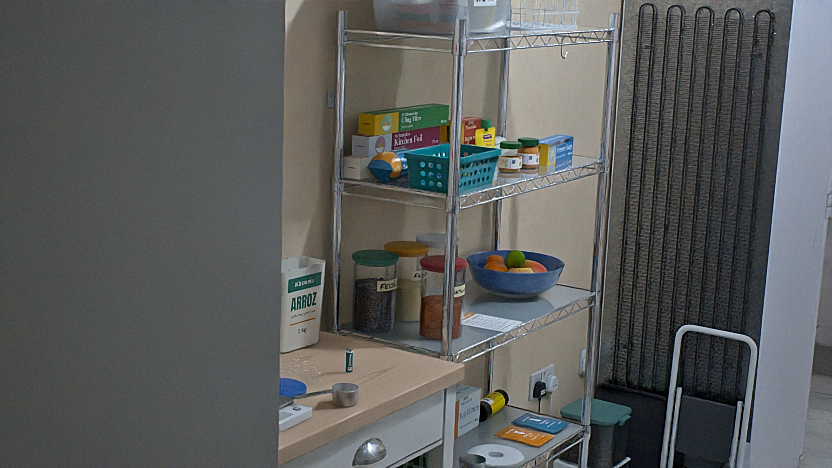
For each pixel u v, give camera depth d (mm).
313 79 2935
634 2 4136
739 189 4025
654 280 4249
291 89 2875
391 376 2701
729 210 4069
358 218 3160
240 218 1450
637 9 4134
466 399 3497
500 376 3887
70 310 1267
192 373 1424
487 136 3098
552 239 4035
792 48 3896
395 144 3103
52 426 1270
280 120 1480
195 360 1425
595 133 4174
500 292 3389
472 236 3626
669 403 4222
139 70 1293
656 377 4300
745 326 4100
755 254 4045
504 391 3717
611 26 3369
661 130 4153
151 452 1390
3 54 1157
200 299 1416
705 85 4035
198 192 1388
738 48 3960
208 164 1394
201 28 1355
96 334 1299
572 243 4156
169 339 1386
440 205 3463
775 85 3926
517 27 3172
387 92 3182
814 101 4154
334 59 2987
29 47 1179
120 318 1323
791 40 3881
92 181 1264
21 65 1175
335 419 2444
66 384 1277
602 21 4095
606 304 4361
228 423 1487
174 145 1348
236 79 1410
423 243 3196
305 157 2953
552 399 4206
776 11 3890
